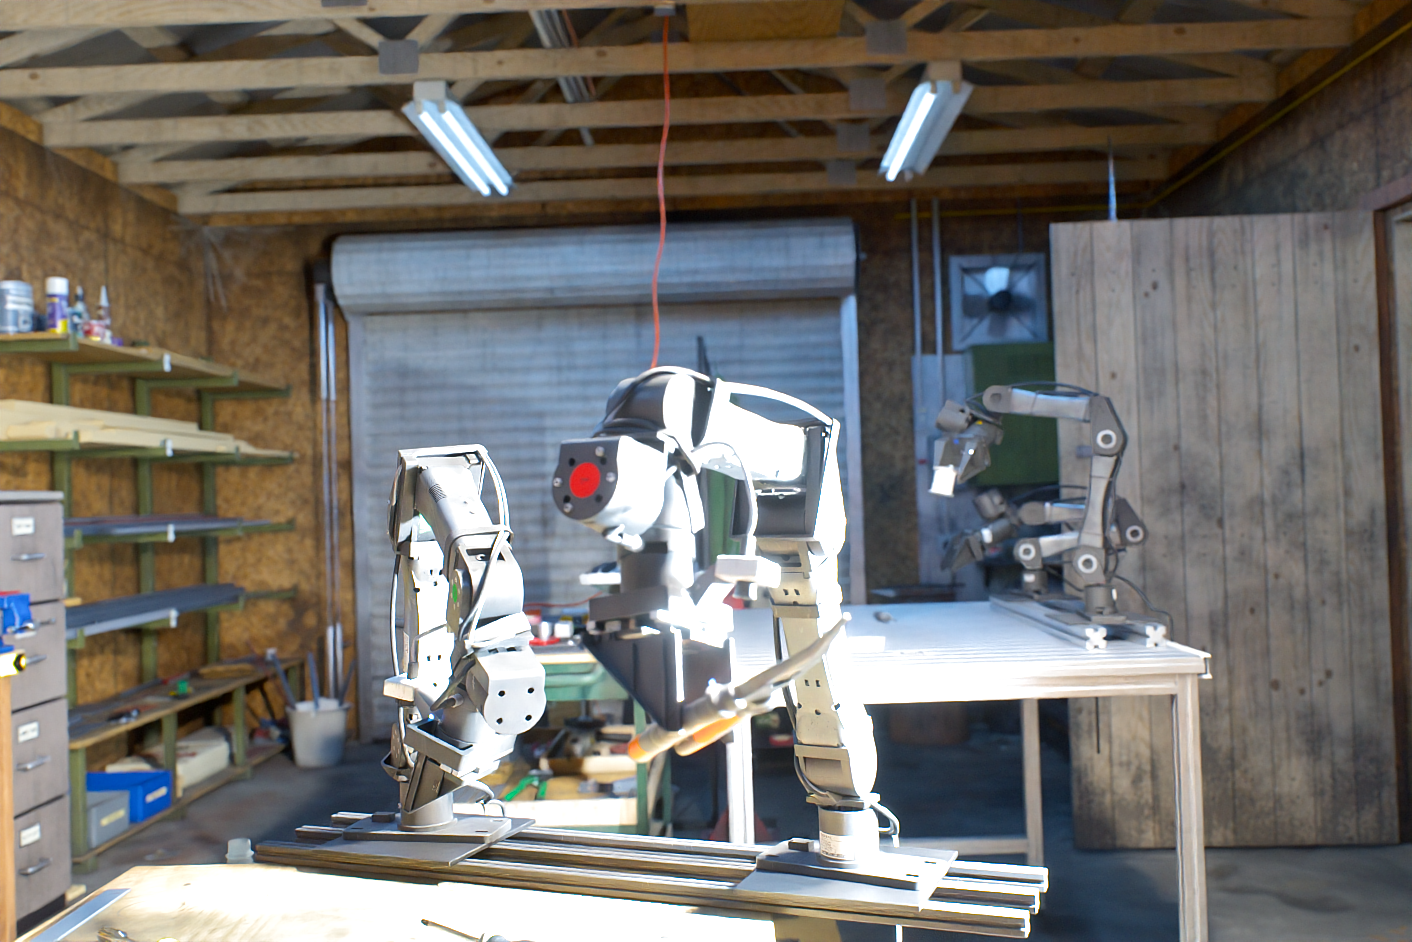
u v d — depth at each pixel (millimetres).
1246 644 4118
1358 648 4097
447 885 1375
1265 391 4127
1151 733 4131
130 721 4641
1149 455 4145
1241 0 4340
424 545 1420
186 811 5104
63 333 4278
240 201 6251
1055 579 5836
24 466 4833
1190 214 5893
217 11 3792
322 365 6232
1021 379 6178
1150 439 4146
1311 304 4123
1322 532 4109
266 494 6534
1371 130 4223
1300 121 4740
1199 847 2348
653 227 6179
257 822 4888
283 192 6247
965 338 6456
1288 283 4128
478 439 6479
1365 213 4118
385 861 1423
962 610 3368
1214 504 4131
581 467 920
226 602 5667
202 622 6390
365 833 1470
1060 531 6437
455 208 6538
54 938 1234
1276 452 4122
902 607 3507
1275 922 3437
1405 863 3920
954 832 4433
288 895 1358
